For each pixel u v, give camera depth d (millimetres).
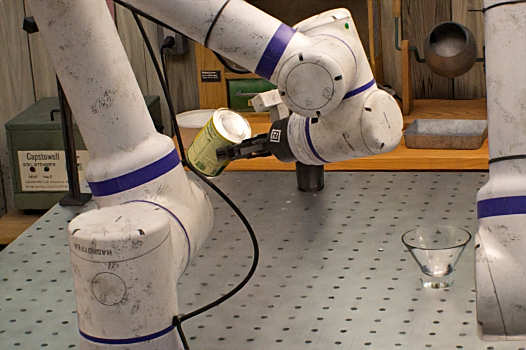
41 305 2686
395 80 4091
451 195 3155
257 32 2094
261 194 3251
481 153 3518
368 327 2486
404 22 4036
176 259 2245
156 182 2325
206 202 2443
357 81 2219
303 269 2776
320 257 2834
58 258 2929
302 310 2579
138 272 2159
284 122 2348
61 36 2281
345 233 2960
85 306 2193
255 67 2112
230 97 4004
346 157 2278
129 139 2322
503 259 2004
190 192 2384
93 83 2296
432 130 3707
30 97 4331
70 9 2269
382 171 3590
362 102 2221
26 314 2647
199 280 2756
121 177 2312
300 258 2845
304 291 2666
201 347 2450
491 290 1994
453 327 2462
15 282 2812
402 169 3538
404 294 2620
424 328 2466
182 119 3774
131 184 2315
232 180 3369
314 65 2059
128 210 2249
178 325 2221
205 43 2119
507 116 2050
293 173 3391
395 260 2791
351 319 2528
